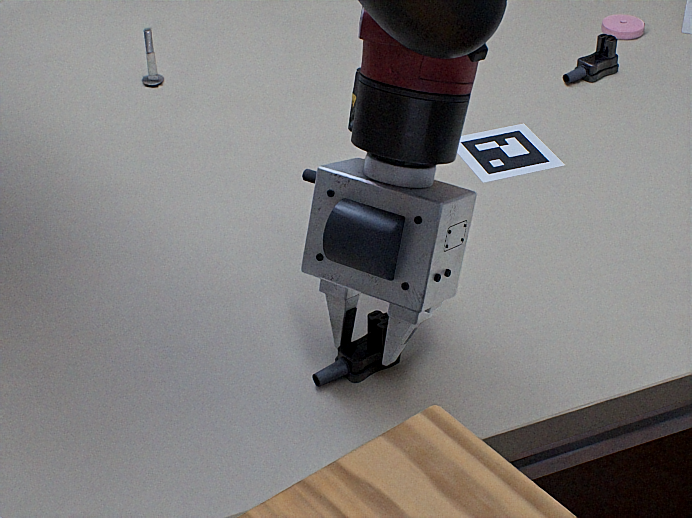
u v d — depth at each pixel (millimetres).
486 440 870
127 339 962
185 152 1203
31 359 943
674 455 1922
